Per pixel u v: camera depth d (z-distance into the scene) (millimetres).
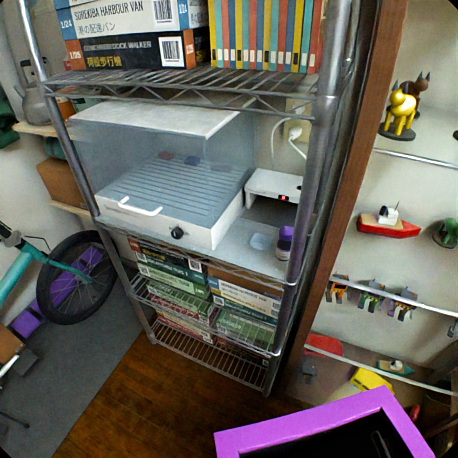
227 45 446
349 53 522
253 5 388
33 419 1001
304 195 417
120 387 1129
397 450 460
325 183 734
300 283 1021
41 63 494
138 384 1140
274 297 752
